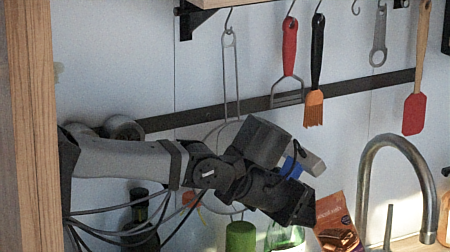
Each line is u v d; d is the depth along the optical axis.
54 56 1.496
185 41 1.599
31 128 0.873
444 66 1.902
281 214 1.545
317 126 1.798
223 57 1.564
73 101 1.538
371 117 1.855
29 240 0.912
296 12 1.686
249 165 1.480
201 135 1.679
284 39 1.614
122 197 1.645
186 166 1.423
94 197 1.618
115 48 1.541
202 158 1.433
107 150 1.365
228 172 1.452
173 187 1.424
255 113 1.719
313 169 1.528
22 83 0.854
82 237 1.634
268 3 1.652
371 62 1.724
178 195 1.700
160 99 1.614
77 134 1.381
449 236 1.958
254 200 1.503
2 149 0.910
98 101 1.559
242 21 1.639
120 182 1.633
